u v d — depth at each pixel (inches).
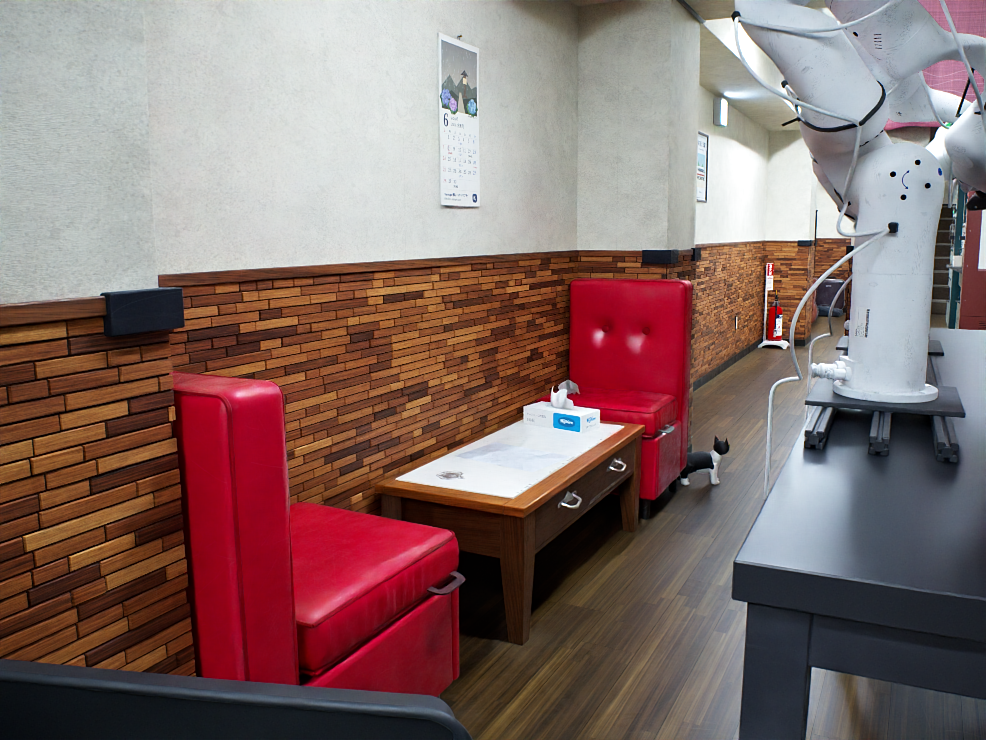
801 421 184.63
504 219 115.96
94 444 41.74
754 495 132.98
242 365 72.53
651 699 74.72
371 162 87.54
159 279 63.42
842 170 42.84
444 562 68.38
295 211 77.54
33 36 37.41
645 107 131.69
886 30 40.81
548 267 130.04
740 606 93.33
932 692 74.58
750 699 23.74
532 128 122.01
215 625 48.54
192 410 46.85
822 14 38.13
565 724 71.01
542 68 123.68
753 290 290.89
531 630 88.30
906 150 37.53
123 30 41.73
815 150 43.00
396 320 93.39
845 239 427.44
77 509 41.03
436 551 67.51
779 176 301.08
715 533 116.35
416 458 99.06
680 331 128.28
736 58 174.53
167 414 45.93
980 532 24.69
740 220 263.22
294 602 51.71
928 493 28.53
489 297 112.89
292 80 75.80
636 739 68.69
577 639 86.21
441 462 97.61
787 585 22.40
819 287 425.85
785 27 37.94
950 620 20.62
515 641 85.18
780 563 22.68
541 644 85.22
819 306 417.09
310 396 81.03
